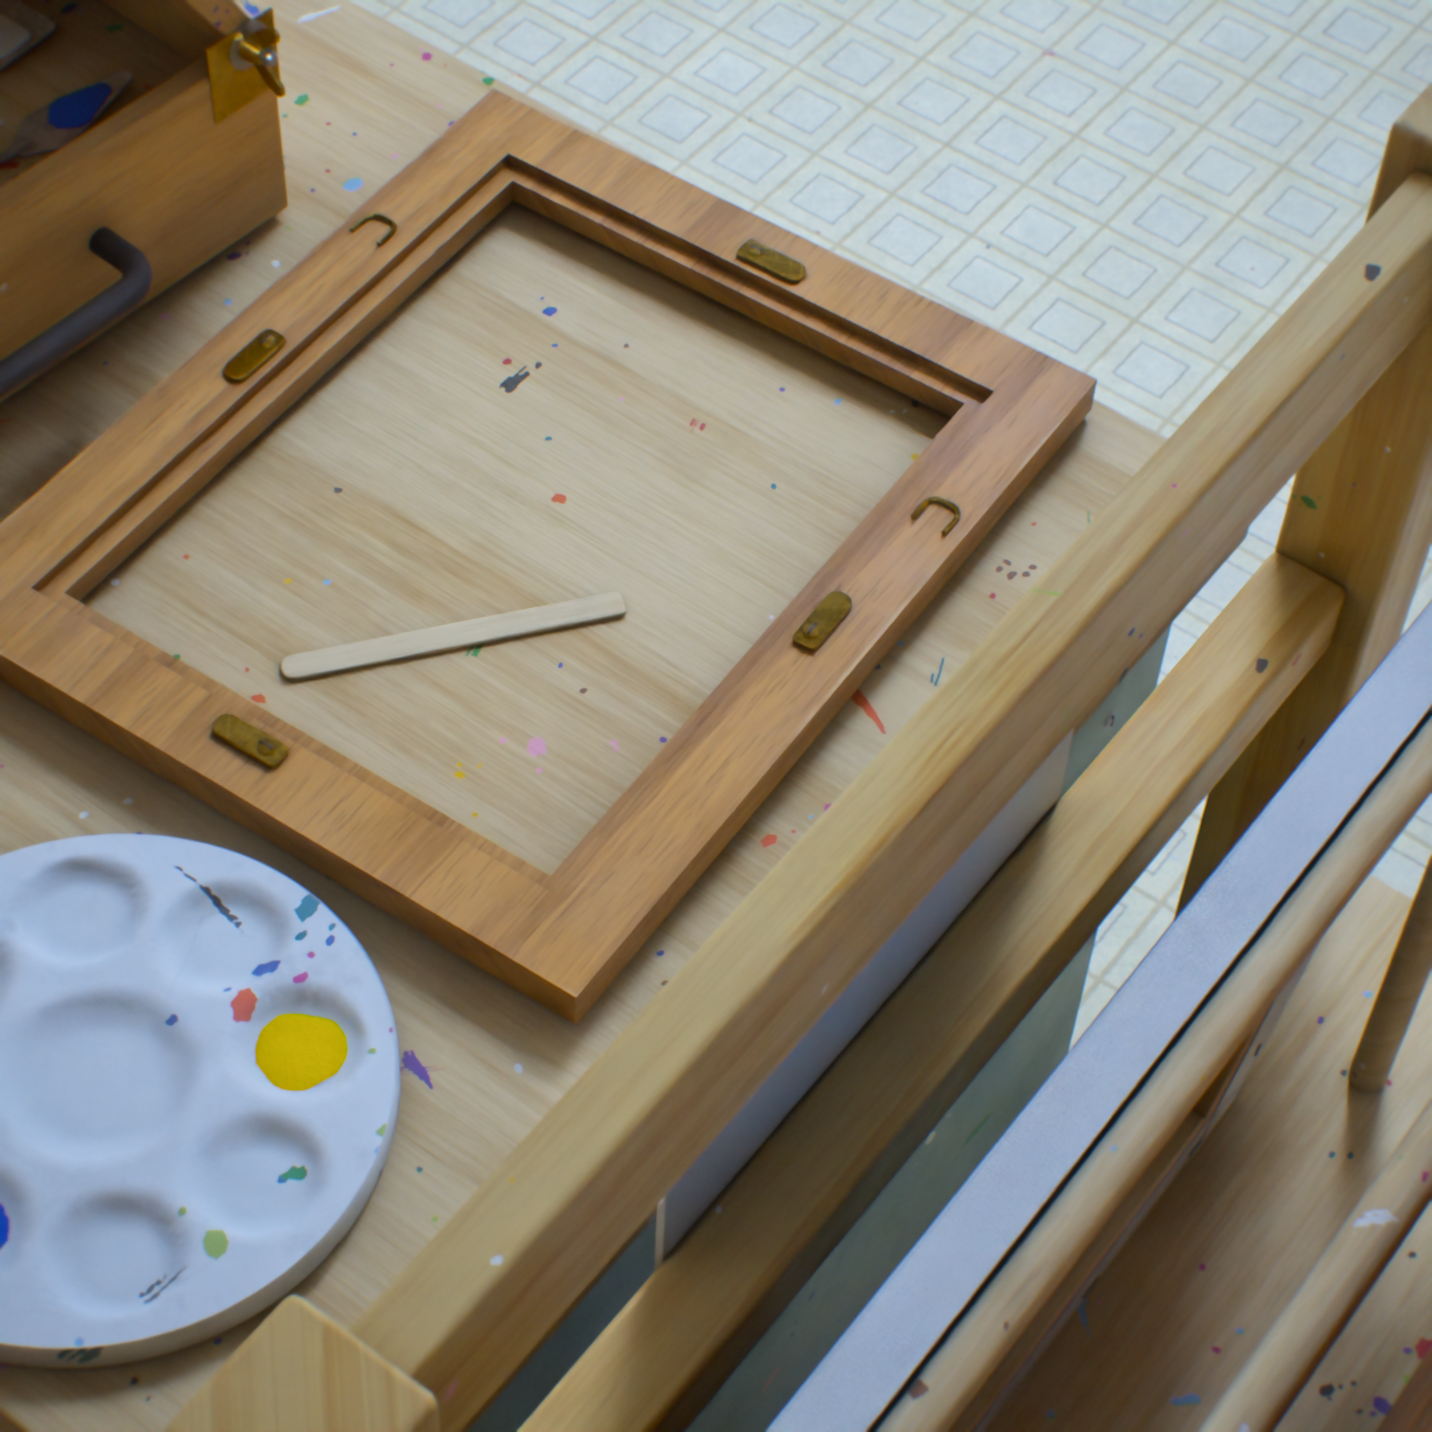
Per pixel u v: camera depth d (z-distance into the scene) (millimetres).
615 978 896
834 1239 845
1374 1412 991
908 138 2342
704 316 1072
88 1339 805
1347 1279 712
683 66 2385
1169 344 2210
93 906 898
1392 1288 1020
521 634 975
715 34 2411
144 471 991
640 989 894
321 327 1038
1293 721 1037
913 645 980
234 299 1068
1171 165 2333
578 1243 654
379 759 943
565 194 1089
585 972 875
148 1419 803
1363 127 2370
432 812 915
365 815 908
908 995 872
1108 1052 746
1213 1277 1020
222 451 1007
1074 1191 725
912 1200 1195
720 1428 1123
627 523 1009
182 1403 807
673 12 2427
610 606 983
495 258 1086
